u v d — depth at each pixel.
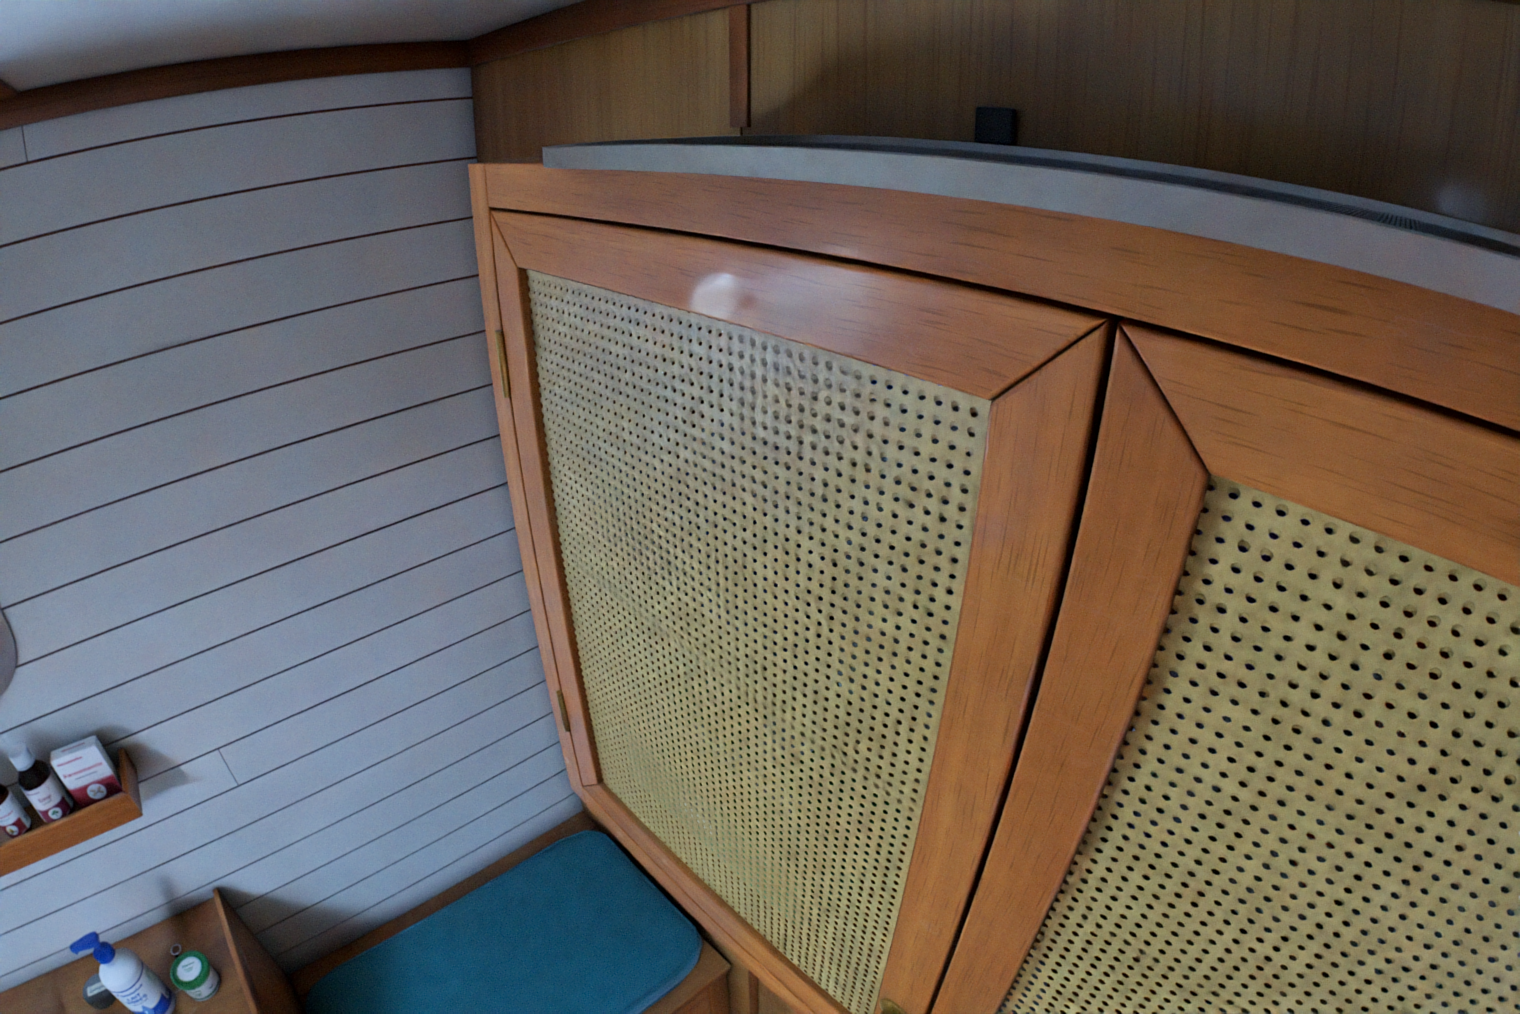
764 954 0.519
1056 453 0.225
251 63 0.730
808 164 0.223
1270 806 0.202
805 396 0.311
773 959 0.510
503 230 0.459
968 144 0.445
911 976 0.377
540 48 0.796
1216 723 0.212
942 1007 0.364
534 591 0.612
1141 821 0.243
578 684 0.611
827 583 0.337
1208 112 0.345
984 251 0.222
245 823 1.003
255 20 0.549
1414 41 0.254
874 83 0.498
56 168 0.608
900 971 0.384
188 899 0.944
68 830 0.696
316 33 0.682
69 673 0.756
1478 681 0.146
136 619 0.821
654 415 0.401
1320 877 0.192
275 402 0.898
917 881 0.344
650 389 0.397
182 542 0.850
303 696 1.038
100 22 0.403
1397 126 0.275
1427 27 0.246
